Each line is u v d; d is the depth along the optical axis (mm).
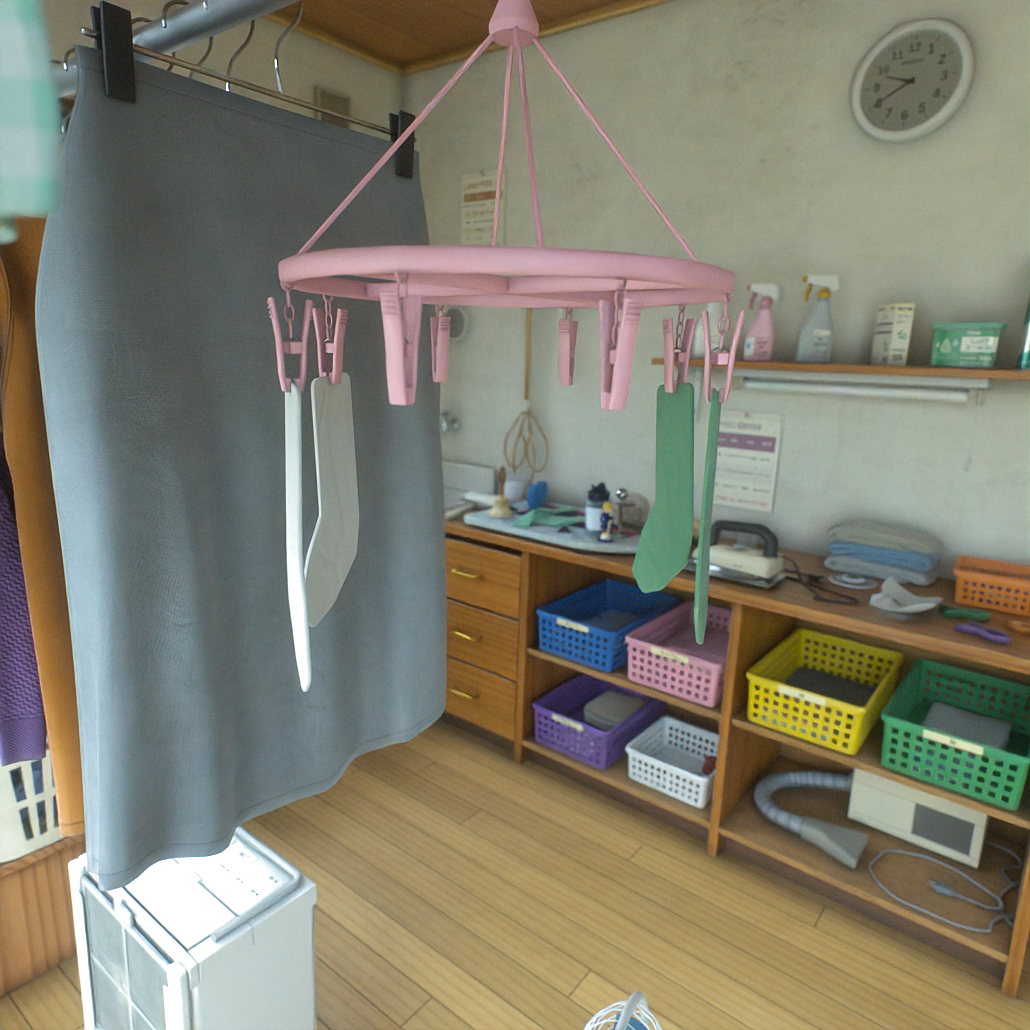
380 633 898
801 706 1791
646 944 1683
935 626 1617
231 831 761
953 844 1863
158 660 658
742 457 2259
